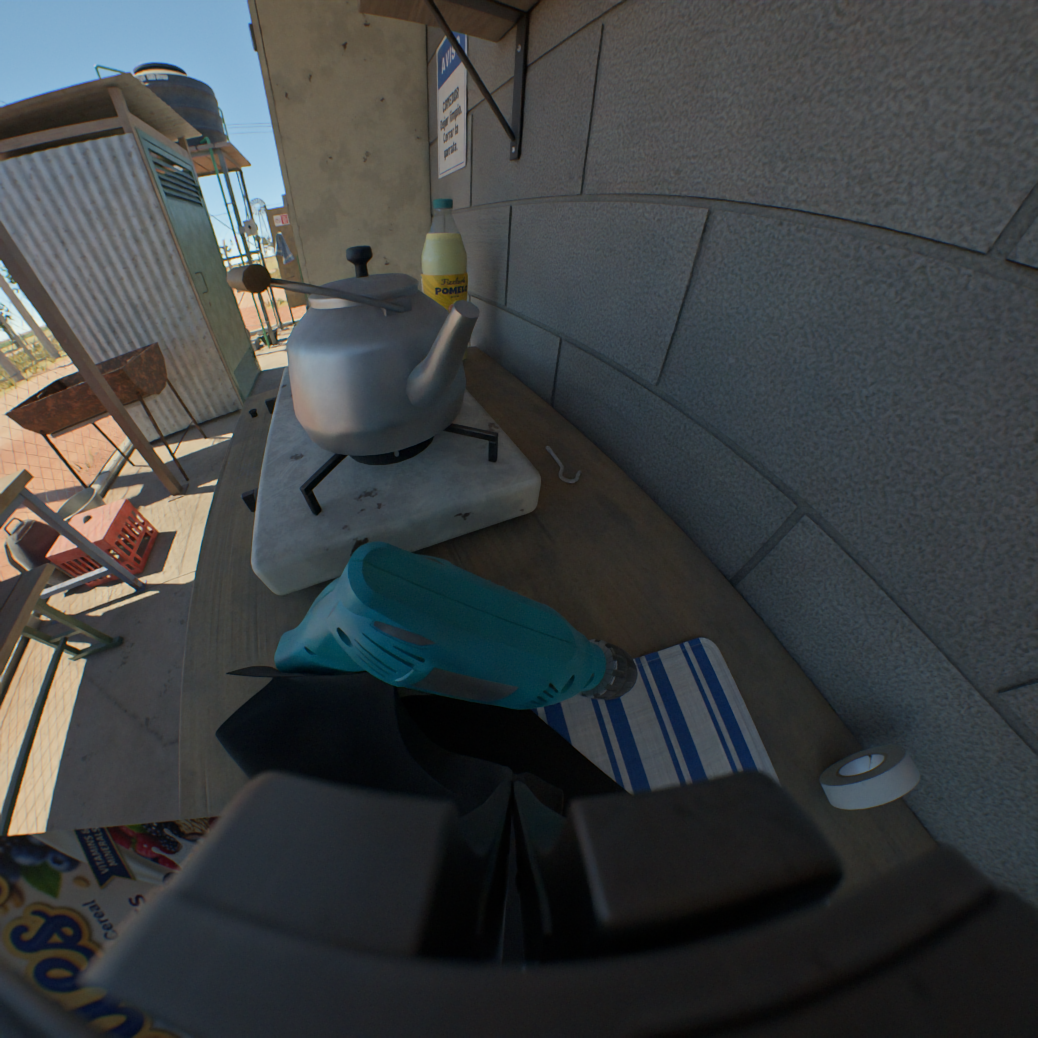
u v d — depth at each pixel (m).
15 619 0.506
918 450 0.128
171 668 0.885
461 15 0.200
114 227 0.943
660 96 0.163
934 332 0.101
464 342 0.177
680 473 0.342
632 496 0.394
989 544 0.099
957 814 0.109
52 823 0.436
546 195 0.343
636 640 0.267
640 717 0.218
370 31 0.331
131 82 0.587
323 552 0.240
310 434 0.246
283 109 0.383
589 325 0.387
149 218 1.022
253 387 2.511
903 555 0.149
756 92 0.113
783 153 0.123
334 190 0.562
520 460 0.314
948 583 0.123
